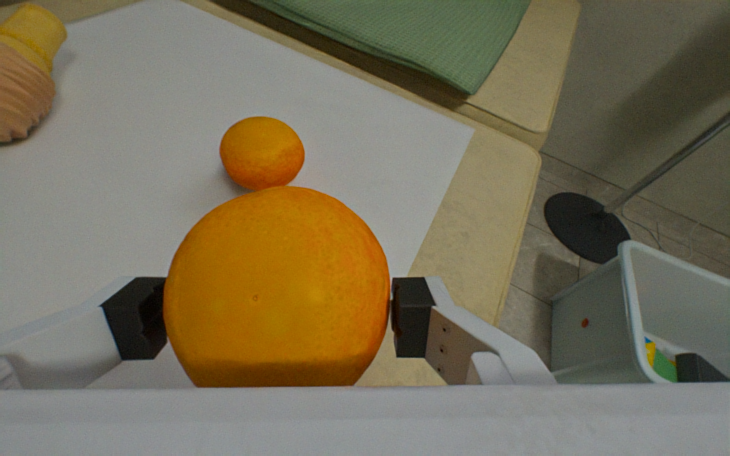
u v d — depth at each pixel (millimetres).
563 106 1273
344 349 71
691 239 1372
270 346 66
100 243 213
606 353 739
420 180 303
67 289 192
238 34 409
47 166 242
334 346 70
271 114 324
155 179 252
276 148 227
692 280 824
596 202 1376
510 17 573
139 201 237
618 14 1015
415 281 88
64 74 307
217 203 248
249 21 444
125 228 222
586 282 918
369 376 194
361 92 376
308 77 376
